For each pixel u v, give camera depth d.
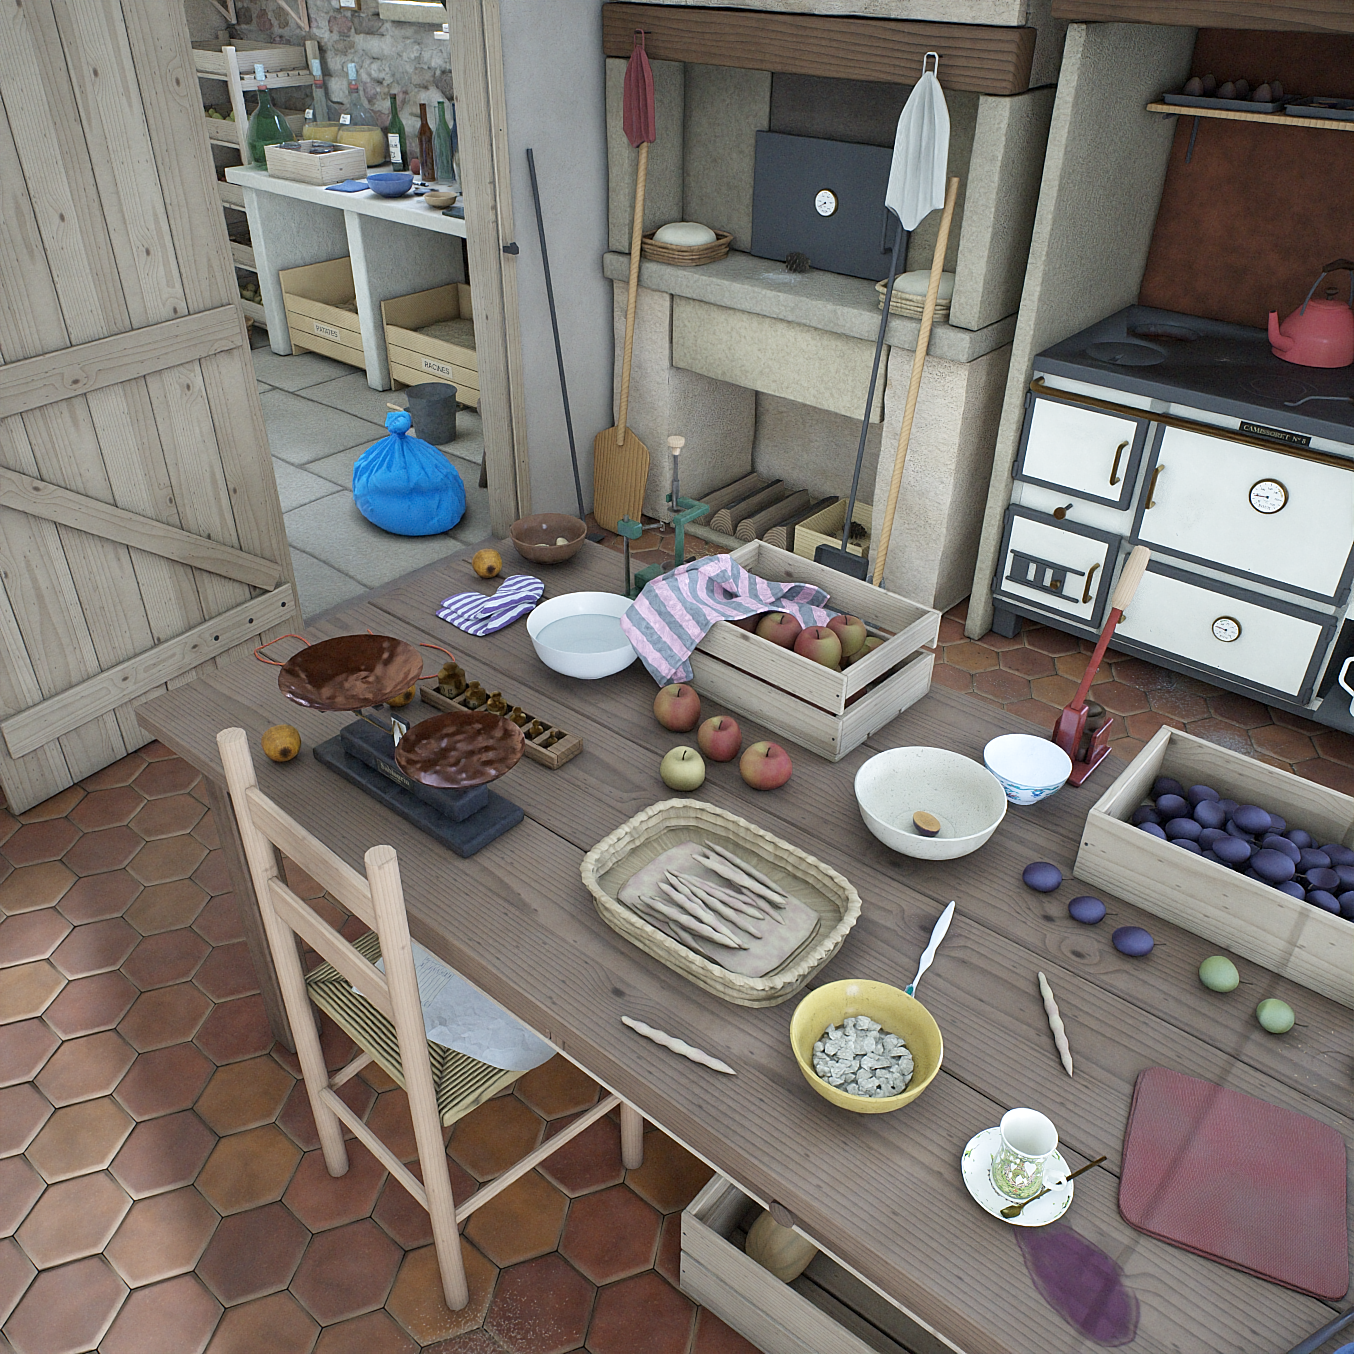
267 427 4.880
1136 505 3.034
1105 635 1.625
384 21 5.074
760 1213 1.921
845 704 1.772
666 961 1.377
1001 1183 1.123
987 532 3.293
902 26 2.836
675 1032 1.297
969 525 3.508
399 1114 2.084
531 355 3.706
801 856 1.472
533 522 2.278
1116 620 1.622
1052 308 3.006
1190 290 3.360
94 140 2.407
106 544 2.721
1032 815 1.619
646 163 3.514
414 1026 1.437
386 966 1.380
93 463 2.631
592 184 3.640
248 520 3.037
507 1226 1.908
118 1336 1.754
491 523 4.002
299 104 5.665
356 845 1.553
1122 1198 1.127
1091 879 1.498
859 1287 1.818
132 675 2.870
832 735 1.693
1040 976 1.360
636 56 3.303
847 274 3.523
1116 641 3.237
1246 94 2.978
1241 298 3.281
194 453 2.840
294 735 1.687
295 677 1.637
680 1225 1.912
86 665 2.778
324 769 1.691
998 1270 1.072
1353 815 1.485
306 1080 1.844
